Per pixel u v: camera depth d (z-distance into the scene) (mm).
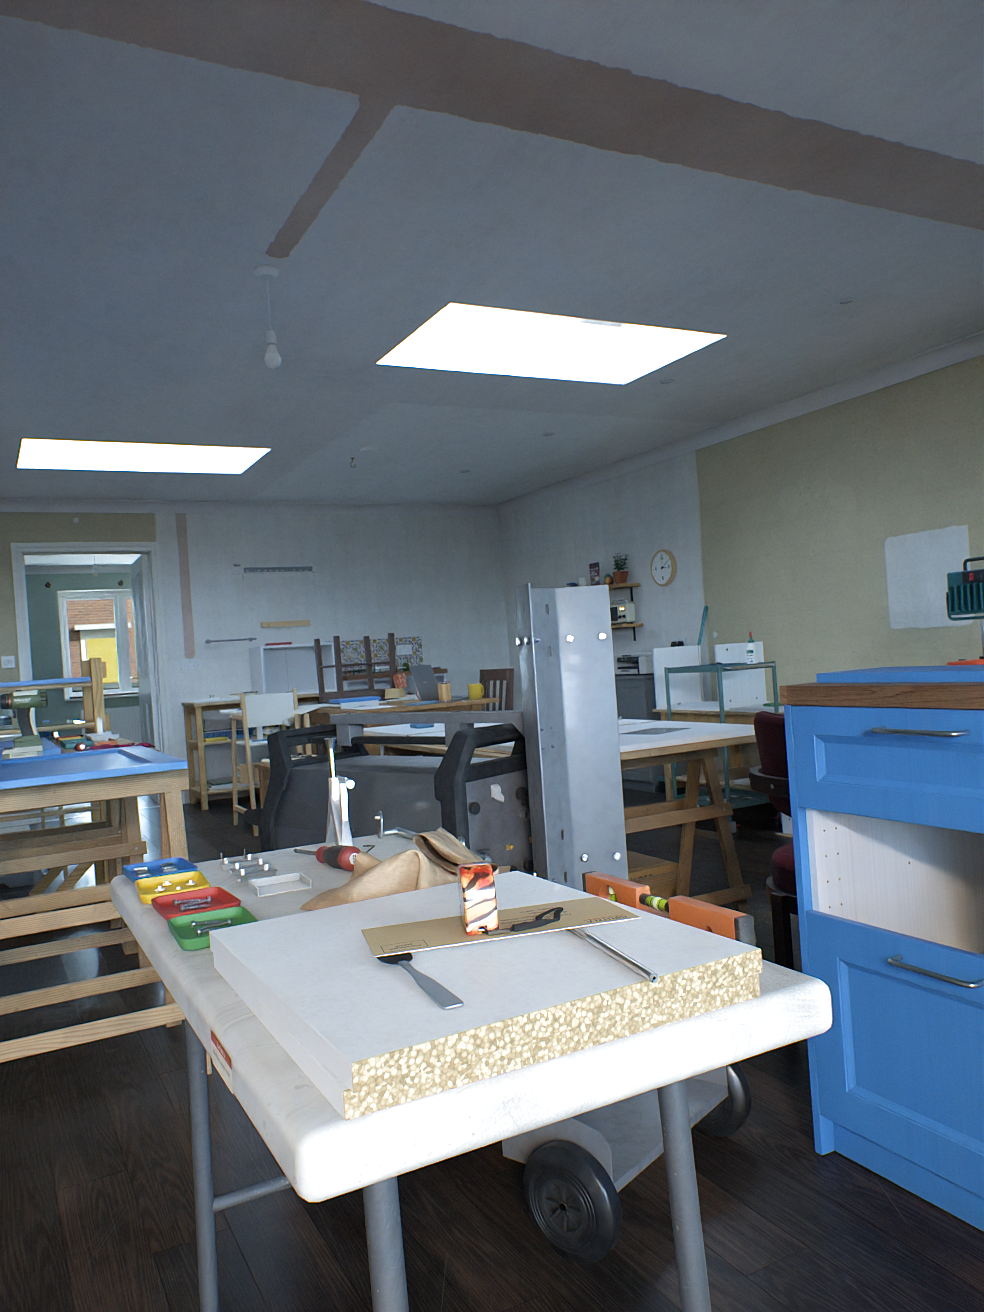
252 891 1188
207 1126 1308
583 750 1985
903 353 4934
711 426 6313
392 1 2038
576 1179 1603
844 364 5059
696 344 4625
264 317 3806
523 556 8763
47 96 2288
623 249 3389
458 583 8891
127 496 7356
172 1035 2772
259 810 2295
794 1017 736
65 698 11604
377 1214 679
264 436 5750
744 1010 719
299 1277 1639
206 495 7535
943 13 2211
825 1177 1829
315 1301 1575
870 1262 1578
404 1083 597
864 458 5394
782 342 4601
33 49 2117
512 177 2822
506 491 8305
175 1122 2234
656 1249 1647
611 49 2252
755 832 5050
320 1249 1712
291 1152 571
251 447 6011
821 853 1902
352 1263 1666
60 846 3439
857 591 5491
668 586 6970
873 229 3372
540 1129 1718
